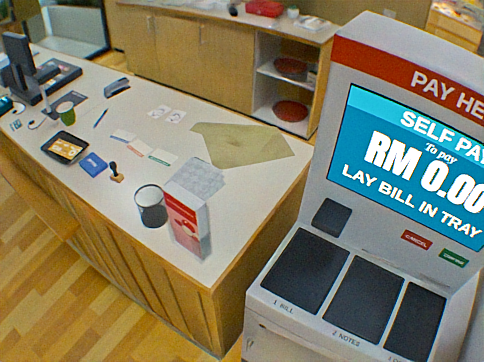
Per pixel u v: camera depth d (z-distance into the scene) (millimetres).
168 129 1213
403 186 703
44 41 4299
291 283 866
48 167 1063
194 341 1405
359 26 598
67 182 1018
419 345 727
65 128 1216
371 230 855
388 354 720
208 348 1348
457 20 2656
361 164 737
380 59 559
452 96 515
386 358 713
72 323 1564
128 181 1031
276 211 983
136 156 1111
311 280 873
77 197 977
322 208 843
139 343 1537
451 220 674
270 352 1115
